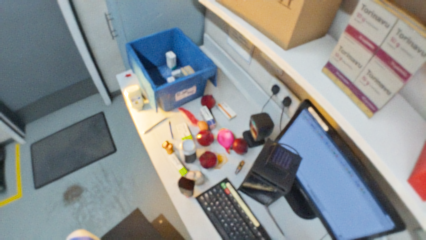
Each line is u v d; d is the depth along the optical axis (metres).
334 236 0.595
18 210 1.357
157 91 0.796
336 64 0.397
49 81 1.727
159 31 1.096
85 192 1.548
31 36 1.334
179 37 1.061
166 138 0.905
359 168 0.471
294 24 0.417
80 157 1.724
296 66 0.448
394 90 0.296
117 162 1.738
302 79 0.429
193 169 0.828
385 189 0.552
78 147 1.782
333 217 0.589
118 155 1.778
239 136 0.932
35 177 1.554
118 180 1.642
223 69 1.193
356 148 0.624
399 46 0.261
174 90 0.873
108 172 1.675
